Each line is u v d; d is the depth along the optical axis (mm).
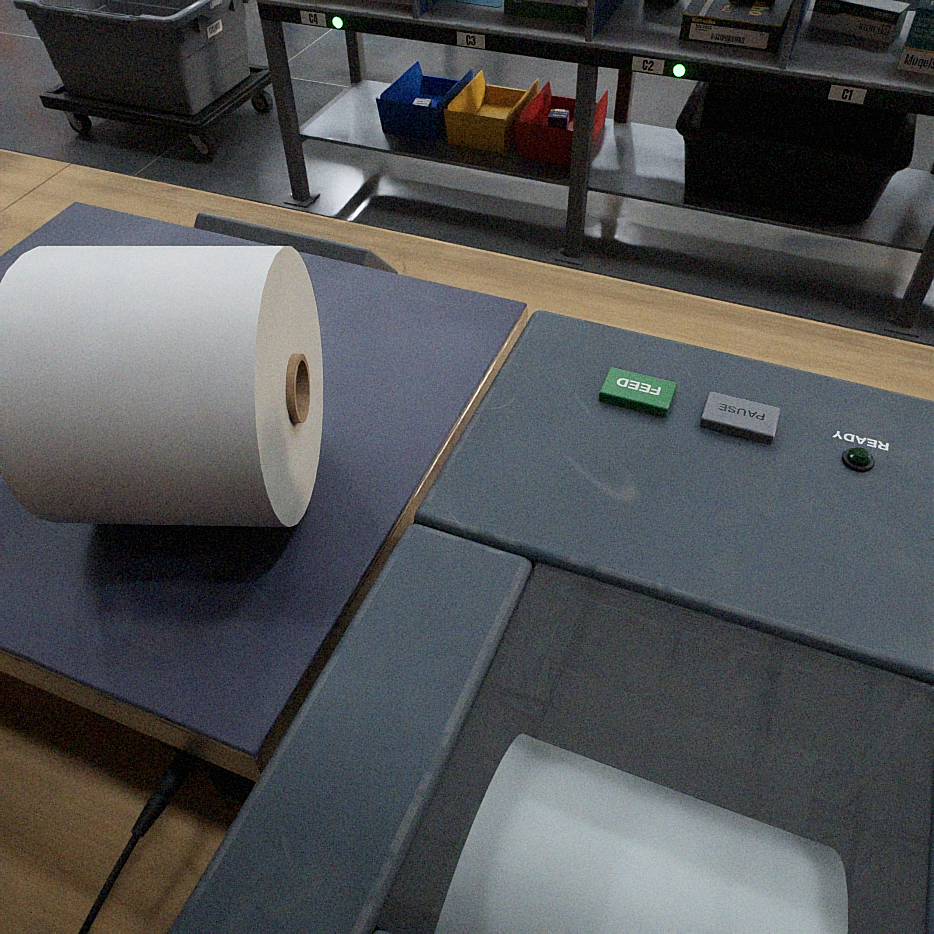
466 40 1985
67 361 327
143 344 327
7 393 328
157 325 328
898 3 1835
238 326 327
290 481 382
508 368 333
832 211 2010
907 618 252
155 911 368
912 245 1953
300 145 2411
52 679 370
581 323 352
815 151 1899
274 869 207
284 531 411
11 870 380
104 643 370
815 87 1766
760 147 1934
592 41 1883
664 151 2278
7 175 818
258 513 358
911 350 615
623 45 1865
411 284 548
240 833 213
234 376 325
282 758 226
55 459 337
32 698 438
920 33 1698
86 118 2813
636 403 313
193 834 390
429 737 230
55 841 388
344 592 386
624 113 2379
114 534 411
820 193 1986
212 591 388
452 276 688
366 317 525
